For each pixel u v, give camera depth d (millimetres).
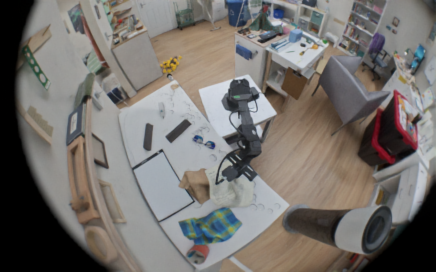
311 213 612
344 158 1180
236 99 631
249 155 475
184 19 3514
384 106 1577
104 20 1315
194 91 1928
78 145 201
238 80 691
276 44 1293
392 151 707
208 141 695
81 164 170
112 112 738
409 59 1365
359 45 2492
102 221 104
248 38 1408
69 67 347
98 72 1790
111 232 98
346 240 195
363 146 1124
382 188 698
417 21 790
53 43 212
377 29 1752
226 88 1175
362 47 2454
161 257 196
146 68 1889
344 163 1139
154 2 2732
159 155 619
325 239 315
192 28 3507
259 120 964
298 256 530
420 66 947
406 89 1048
